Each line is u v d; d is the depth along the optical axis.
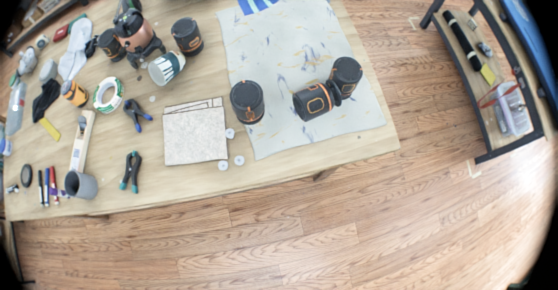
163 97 0.742
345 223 1.465
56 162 0.690
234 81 0.749
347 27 0.803
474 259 1.348
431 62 1.754
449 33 1.560
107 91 0.754
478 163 1.496
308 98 0.646
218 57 0.773
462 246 1.385
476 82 1.451
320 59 0.767
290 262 1.411
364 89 0.741
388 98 1.667
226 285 1.374
